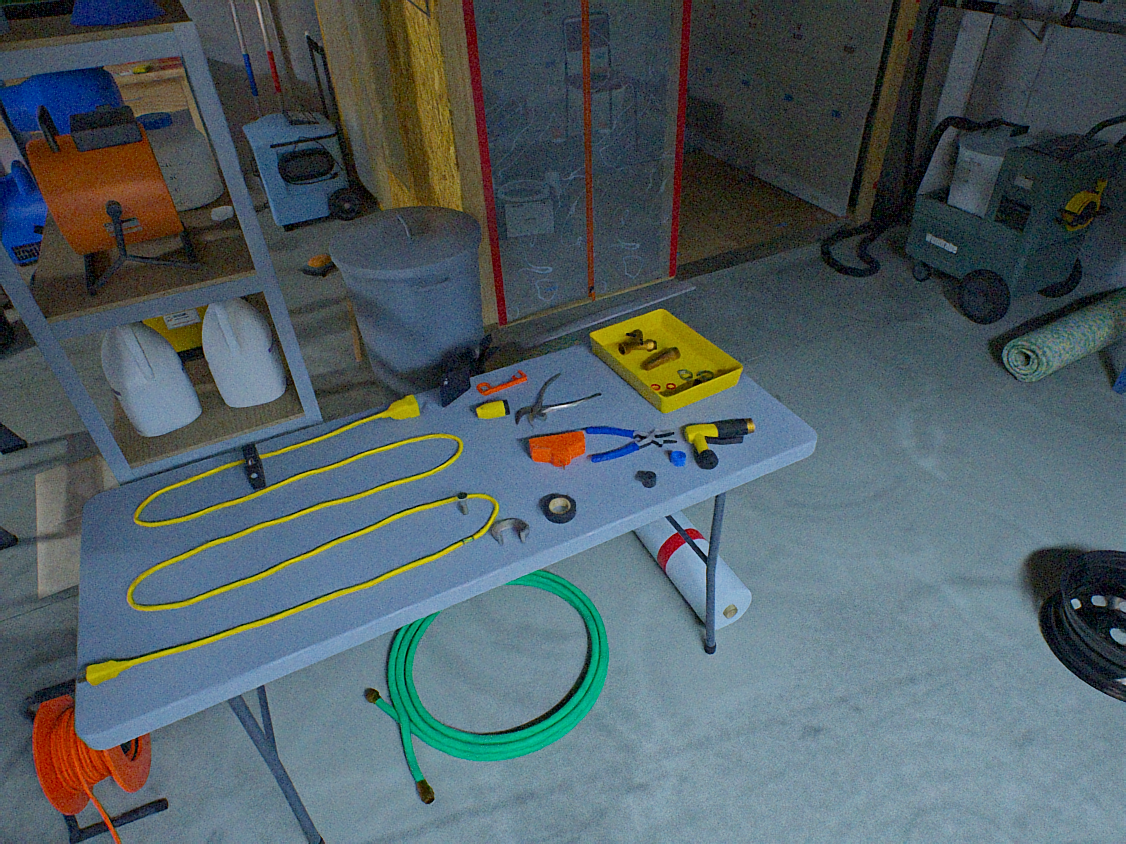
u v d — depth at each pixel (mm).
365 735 1881
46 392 3170
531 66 5162
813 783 1742
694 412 1691
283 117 4276
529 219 4087
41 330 1389
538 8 4966
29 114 1589
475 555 1376
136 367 1606
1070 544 2283
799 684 1946
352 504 1497
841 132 4057
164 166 1707
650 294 3616
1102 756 1765
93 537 1453
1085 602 2100
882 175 4217
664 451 1588
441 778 1787
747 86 4616
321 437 1657
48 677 2053
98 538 1450
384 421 1711
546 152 5282
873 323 3344
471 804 1735
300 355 1663
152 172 1414
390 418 1719
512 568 1359
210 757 1852
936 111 3785
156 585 1350
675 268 3715
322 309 3651
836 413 2840
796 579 2219
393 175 3980
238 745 1874
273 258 4136
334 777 1799
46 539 2473
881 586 2186
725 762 1790
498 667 2022
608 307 3554
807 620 2102
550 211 4080
